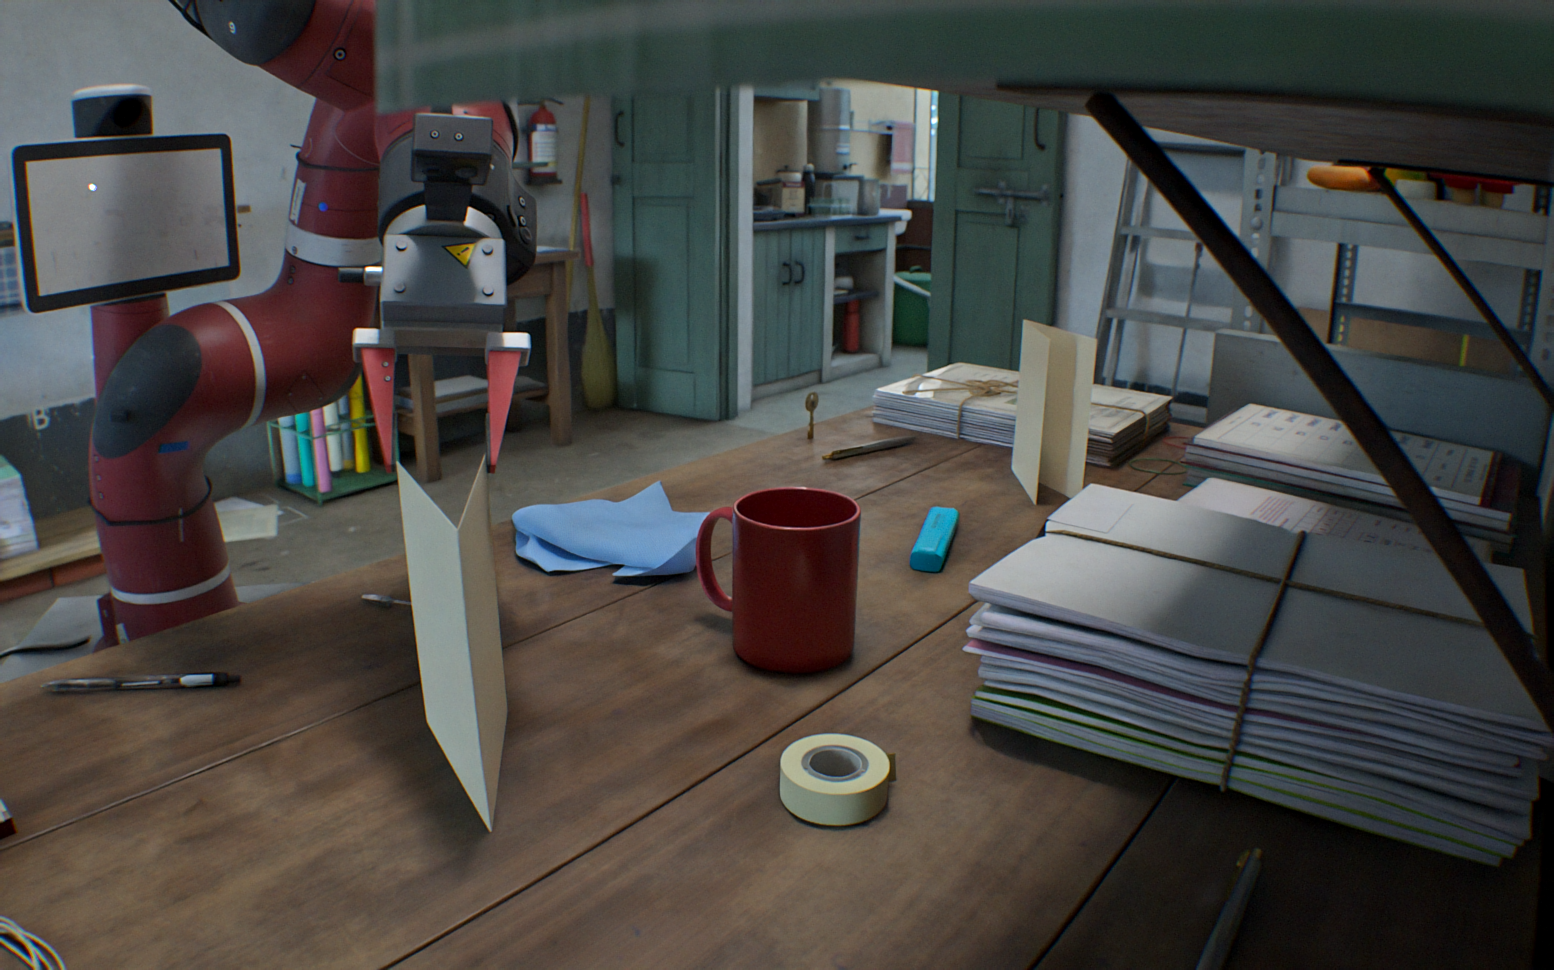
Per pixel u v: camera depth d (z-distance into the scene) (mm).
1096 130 2956
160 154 924
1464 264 2351
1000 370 1343
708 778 525
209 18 563
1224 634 492
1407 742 431
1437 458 927
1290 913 405
